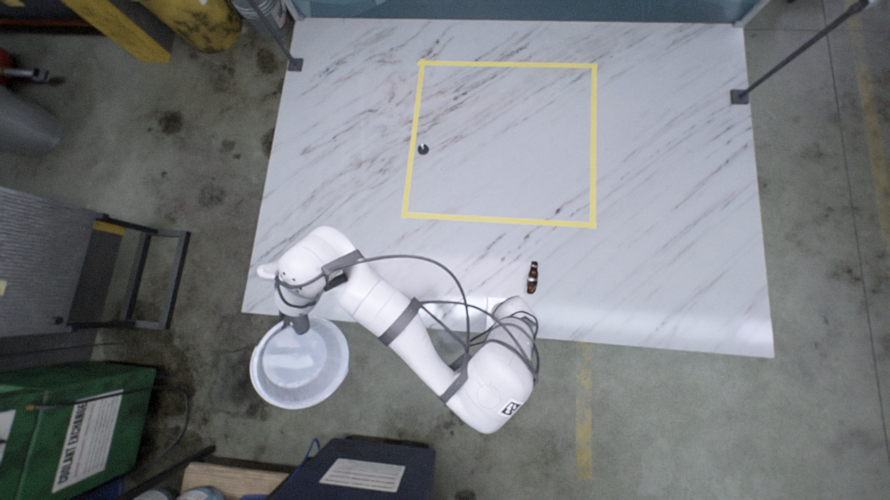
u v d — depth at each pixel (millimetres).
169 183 2142
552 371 1787
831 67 2008
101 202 2147
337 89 1387
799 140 1934
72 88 2327
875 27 2033
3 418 1195
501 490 1697
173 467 1571
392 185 1292
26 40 2432
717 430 1685
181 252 2006
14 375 1466
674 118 1270
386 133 1335
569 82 1326
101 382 1515
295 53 1433
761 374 1720
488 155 1290
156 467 1824
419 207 1269
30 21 2267
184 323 1964
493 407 433
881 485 1598
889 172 1868
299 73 1413
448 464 1735
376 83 1380
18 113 2027
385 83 1378
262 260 1269
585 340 1142
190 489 1624
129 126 2240
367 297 444
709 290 1147
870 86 1966
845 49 2019
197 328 1954
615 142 1267
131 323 1916
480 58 1371
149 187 2145
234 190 2103
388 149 1322
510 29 1387
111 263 2040
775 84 2006
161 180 2149
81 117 2278
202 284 2002
